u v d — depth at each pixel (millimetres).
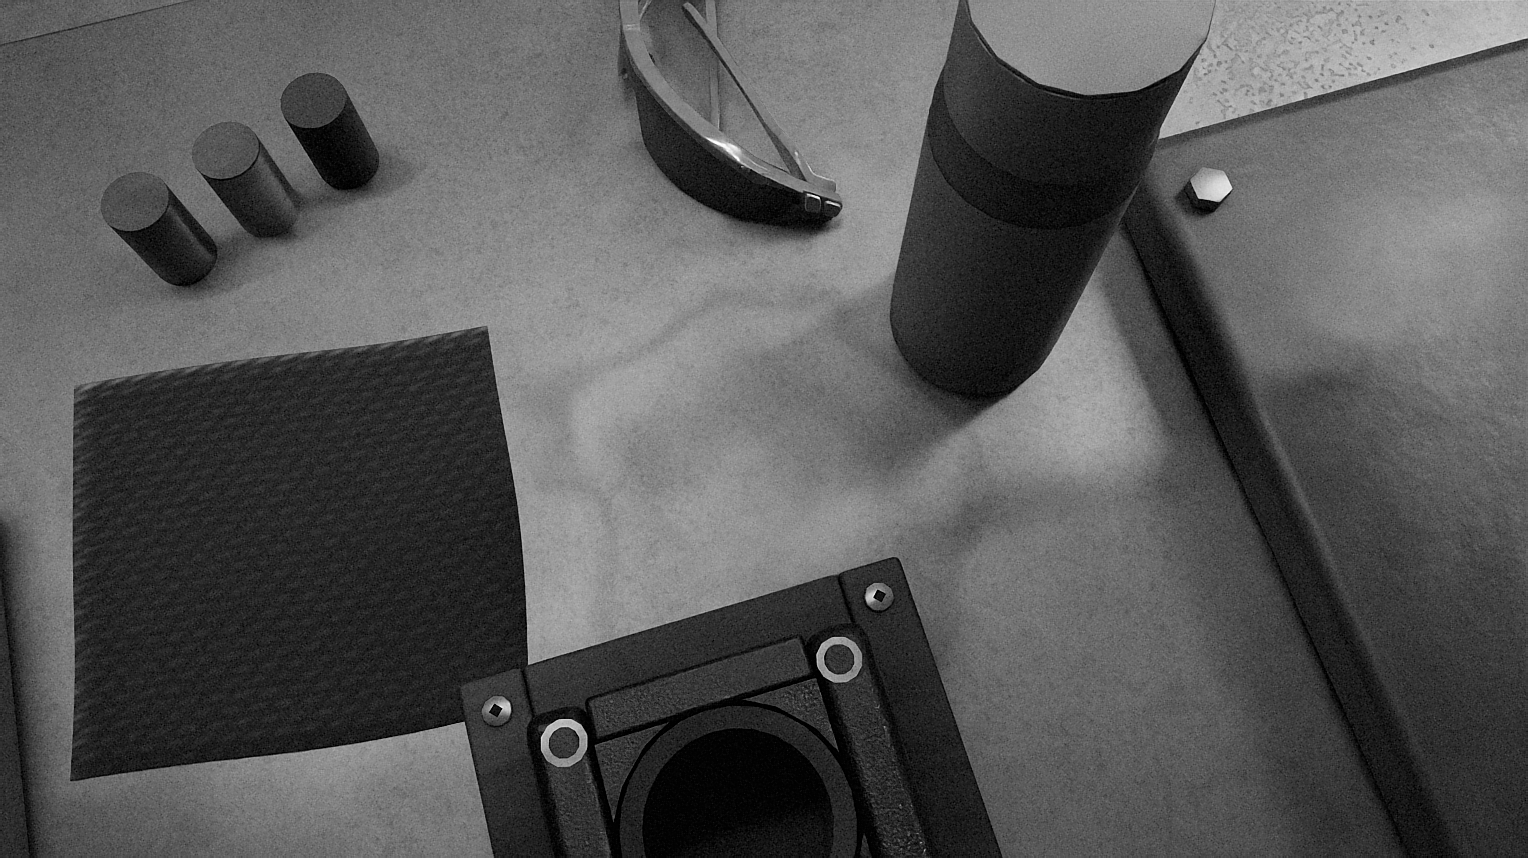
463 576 481
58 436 501
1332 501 451
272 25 564
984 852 404
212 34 562
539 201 534
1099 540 483
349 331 515
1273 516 466
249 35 562
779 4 565
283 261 526
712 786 438
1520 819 416
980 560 481
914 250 437
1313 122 502
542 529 487
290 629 475
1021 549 483
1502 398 463
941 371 487
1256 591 477
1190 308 485
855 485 492
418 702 465
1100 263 522
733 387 505
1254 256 483
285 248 527
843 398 503
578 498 491
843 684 379
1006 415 500
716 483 492
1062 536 484
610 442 498
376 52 559
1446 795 419
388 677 468
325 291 521
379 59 557
